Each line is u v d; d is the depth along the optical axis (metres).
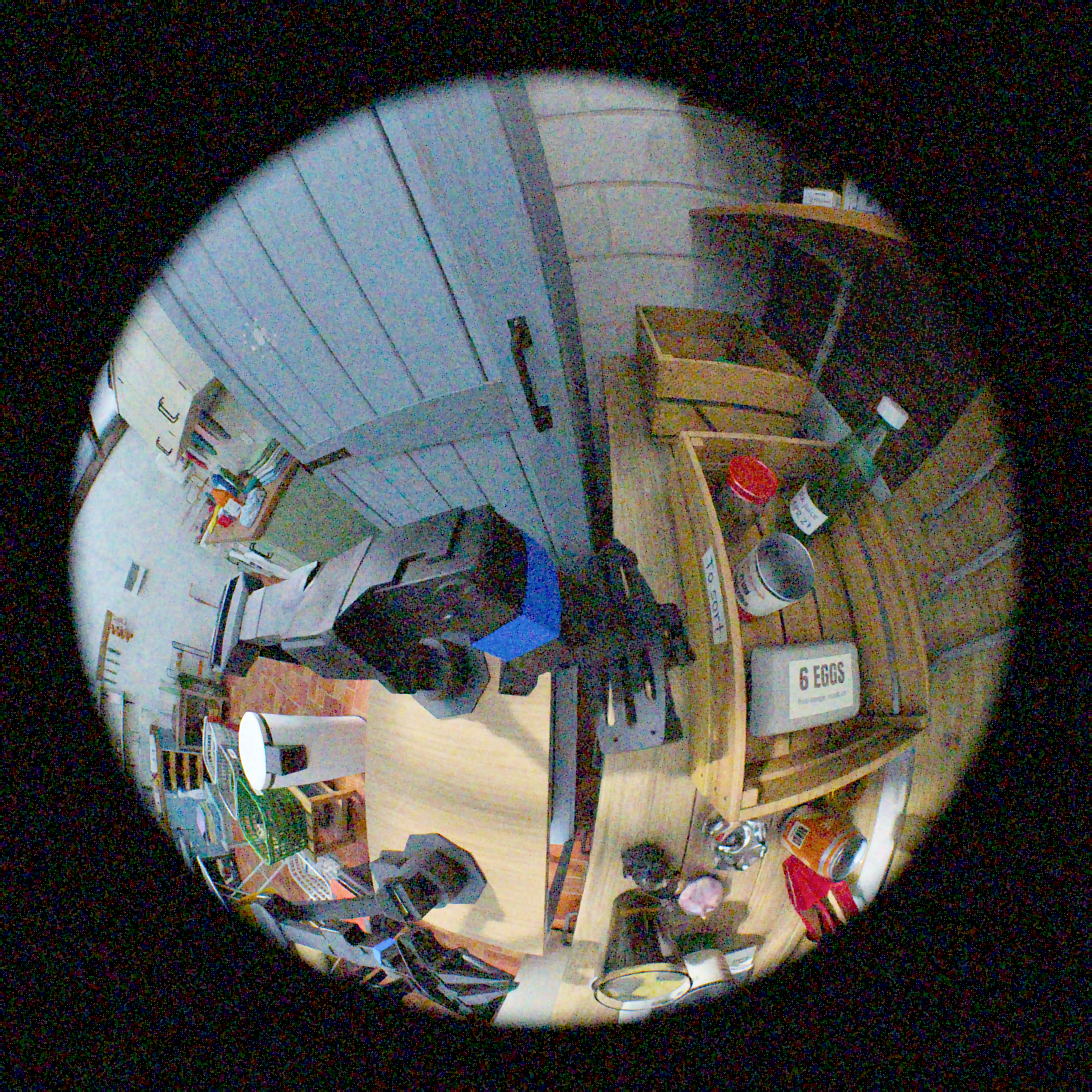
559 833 0.651
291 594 0.116
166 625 0.899
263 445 0.754
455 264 0.170
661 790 0.214
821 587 0.260
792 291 0.270
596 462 1.102
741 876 0.115
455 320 0.232
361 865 0.473
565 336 0.288
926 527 0.118
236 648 0.116
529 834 0.326
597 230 0.338
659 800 0.208
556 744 0.837
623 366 0.605
